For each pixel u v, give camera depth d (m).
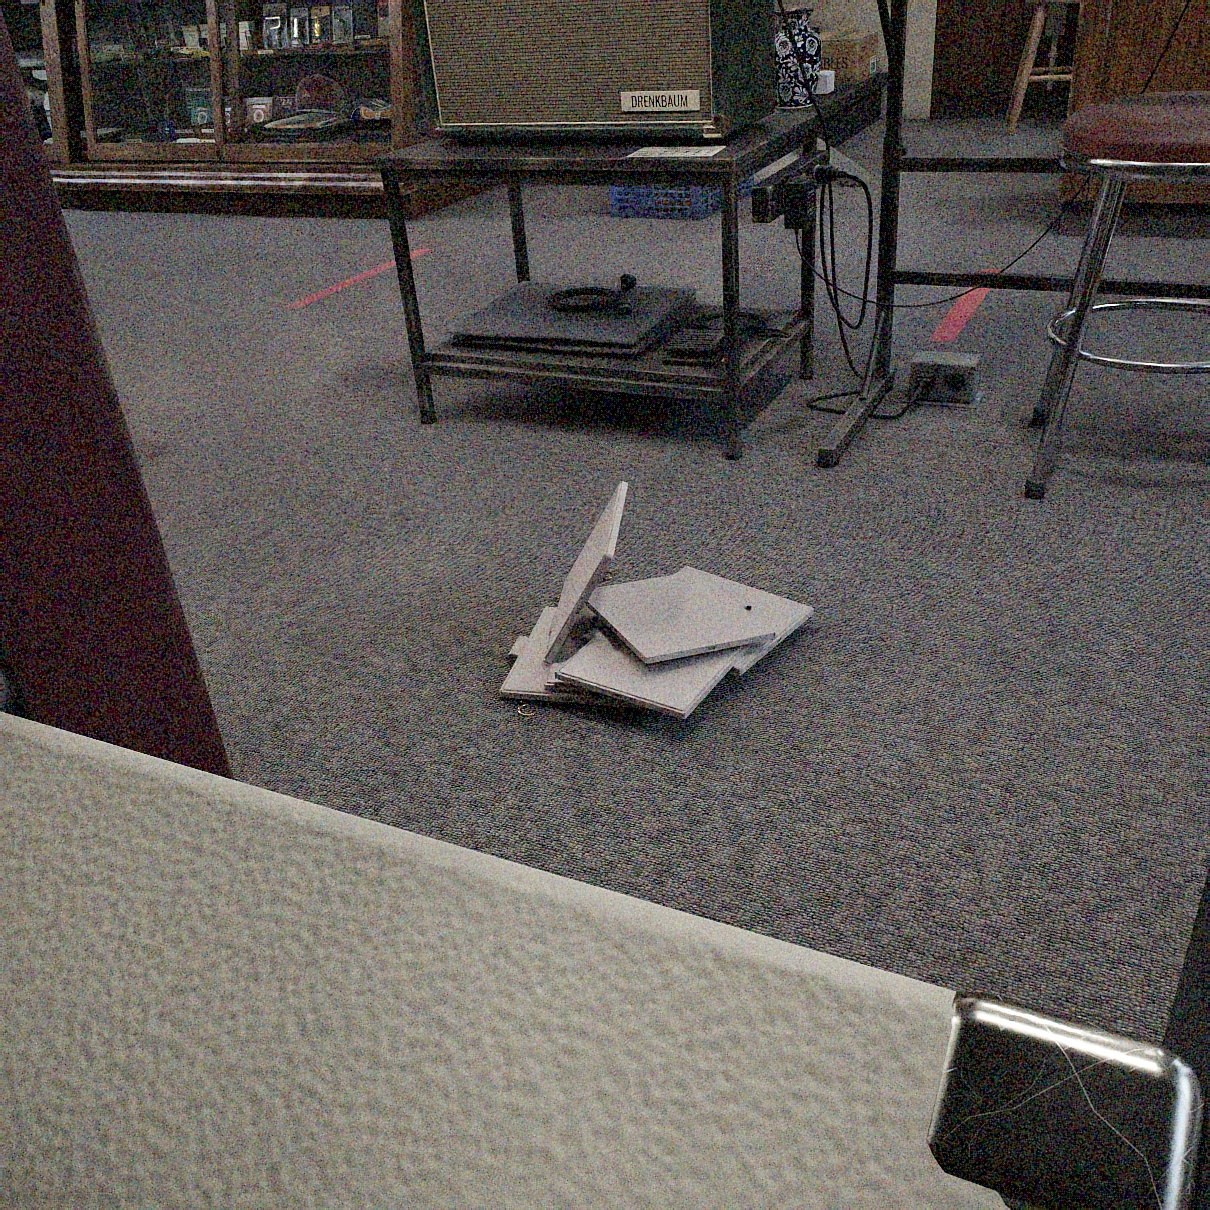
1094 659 1.295
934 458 1.795
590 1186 0.153
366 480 1.887
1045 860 1.032
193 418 2.209
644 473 1.828
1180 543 1.508
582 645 1.342
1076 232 2.899
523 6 1.733
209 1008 0.182
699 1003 0.165
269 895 0.193
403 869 0.190
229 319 2.804
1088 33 2.639
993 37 4.403
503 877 0.185
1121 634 1.334
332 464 1.957
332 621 1.497
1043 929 0.963
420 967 0.178
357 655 1.420
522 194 3.894
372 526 1.735
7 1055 0.186
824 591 1.469
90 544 0.524
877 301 1.957
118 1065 0.180
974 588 1.448
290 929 0.188
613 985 0.169
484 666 1.377
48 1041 0.186
